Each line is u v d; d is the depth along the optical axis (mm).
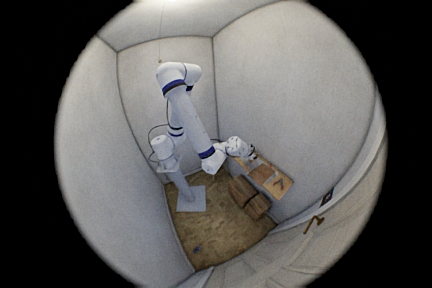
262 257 284
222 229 918
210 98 1264
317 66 209
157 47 553
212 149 508
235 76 811
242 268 245
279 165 722
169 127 732
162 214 855
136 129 914
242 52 588
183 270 278
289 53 303
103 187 226
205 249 669
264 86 600
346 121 179
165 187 1474
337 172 262
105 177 277
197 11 219
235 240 771
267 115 688
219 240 784
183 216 1061
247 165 821
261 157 892
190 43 711
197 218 1053
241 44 541
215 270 335
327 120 293
